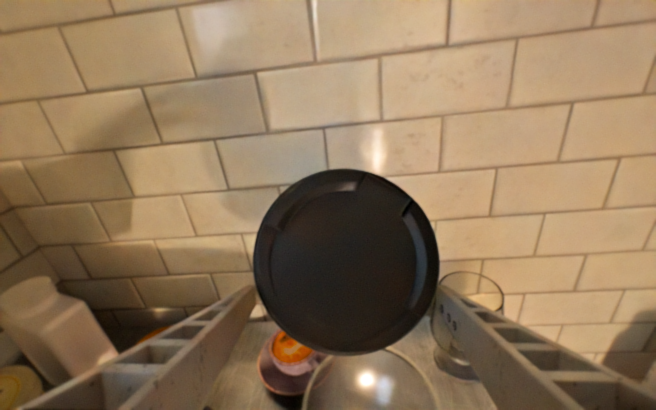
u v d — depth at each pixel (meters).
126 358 0.087
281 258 0.133
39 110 0.417
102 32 0.366
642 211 0.428
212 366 0.104
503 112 0.379
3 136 0.438
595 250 0.462
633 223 0.437
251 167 0.435
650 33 0.331
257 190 0.453
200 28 0.357
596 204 0.428
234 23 0.353
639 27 0.329
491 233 0.460
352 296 0.130
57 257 0.540
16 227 0.499
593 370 0.077
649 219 0.433
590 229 0.446
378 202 0.138
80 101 0.407
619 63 0.346
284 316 0.127
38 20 0.364
